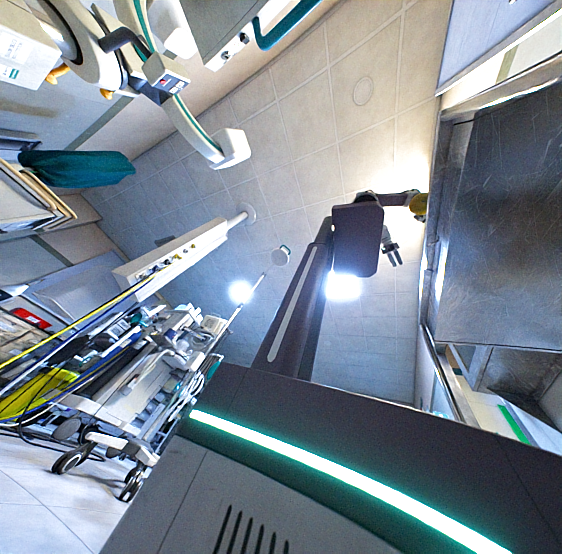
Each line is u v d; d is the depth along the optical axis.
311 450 0.204
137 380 1.767
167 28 0.923
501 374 1.035
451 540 0.155
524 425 1.160
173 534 0.180
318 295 0.618
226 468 0.205
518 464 0.182
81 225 4.222
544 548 0.154
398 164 2.112
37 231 3.481
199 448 0.223
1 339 2.957
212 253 3.858
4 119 1.631
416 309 3.168
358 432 0.210
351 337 4.100
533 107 0.372
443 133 0.481
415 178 2.142
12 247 3.512
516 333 0.635
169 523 0.185
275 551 0.162
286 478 0.189
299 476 0.188
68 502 0.566
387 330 3.652
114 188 3.614
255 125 2.302
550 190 0.425
